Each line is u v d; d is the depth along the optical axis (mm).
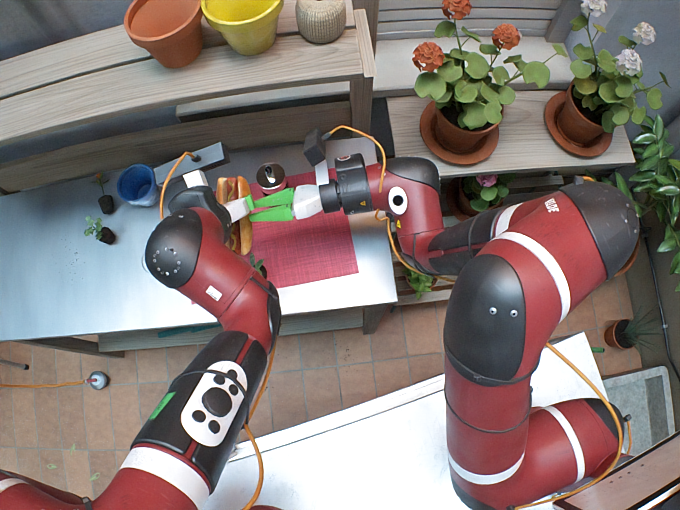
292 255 1119
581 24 854
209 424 442
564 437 656
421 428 1022
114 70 699
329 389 1883
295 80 690
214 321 1085
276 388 1883
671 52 1040
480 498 627
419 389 1737
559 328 1938
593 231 424
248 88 691
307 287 1104
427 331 1937
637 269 1887
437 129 1143
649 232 1768
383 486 992
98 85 693
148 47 610
